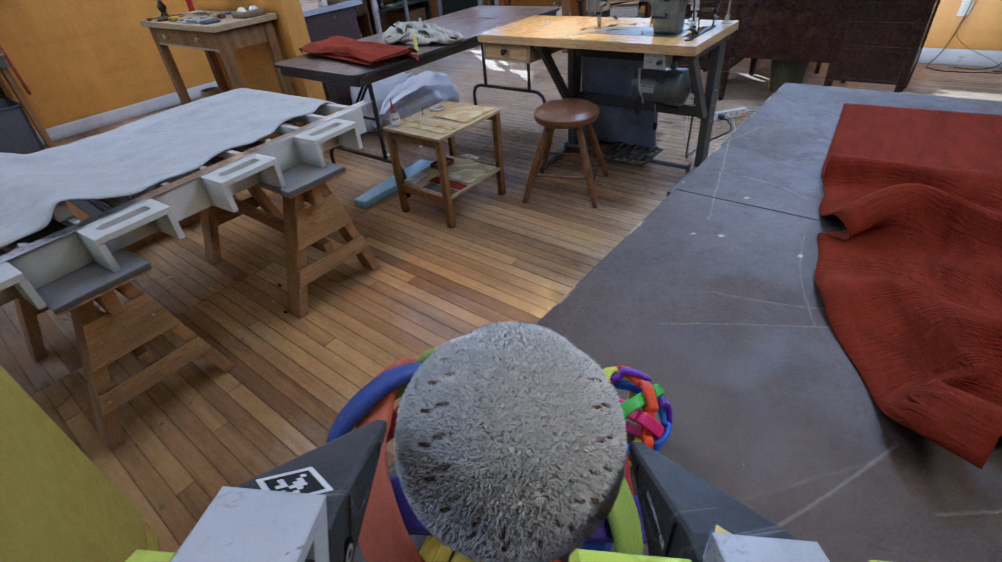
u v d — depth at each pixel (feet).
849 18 10.245
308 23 12.006
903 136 3.290
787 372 1.813
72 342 7.056
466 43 9.727
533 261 7.613
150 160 6.231
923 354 1.748
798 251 2.394
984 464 1.471
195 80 17.596
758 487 1.478
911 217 2.337
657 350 1.959
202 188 5.751
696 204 2.841
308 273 6.820
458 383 0.527
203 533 0.326
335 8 12.292
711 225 2.649
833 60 10.748
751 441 1.602
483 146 11.575
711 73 8.363
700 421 1.680
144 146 6.700
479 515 0.495
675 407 1.735
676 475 0.495
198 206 5.767
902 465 1.491
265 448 5.278
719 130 11.042
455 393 0.521
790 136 3.472
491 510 0.489
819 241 2.431
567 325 2.124
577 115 8.213
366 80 8.261
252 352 6.529
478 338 0.580
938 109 3.611
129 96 16.279
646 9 13.973
